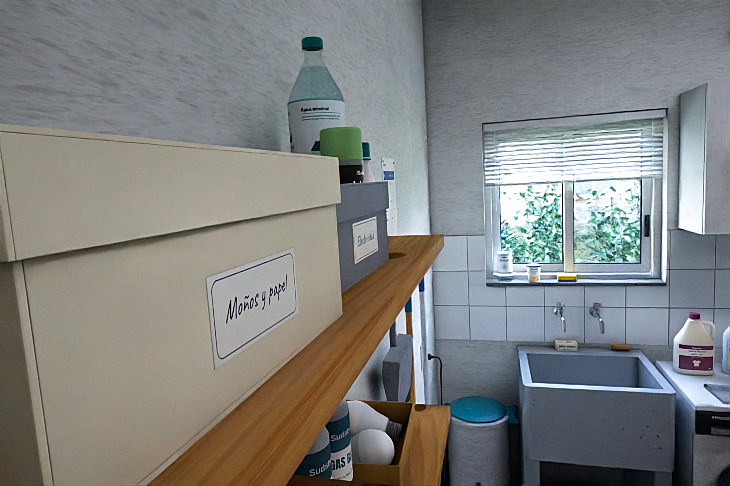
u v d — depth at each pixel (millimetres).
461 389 2884
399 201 1877
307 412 224
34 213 128
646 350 2599
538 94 2574
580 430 2185
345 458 591
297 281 296
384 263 598
